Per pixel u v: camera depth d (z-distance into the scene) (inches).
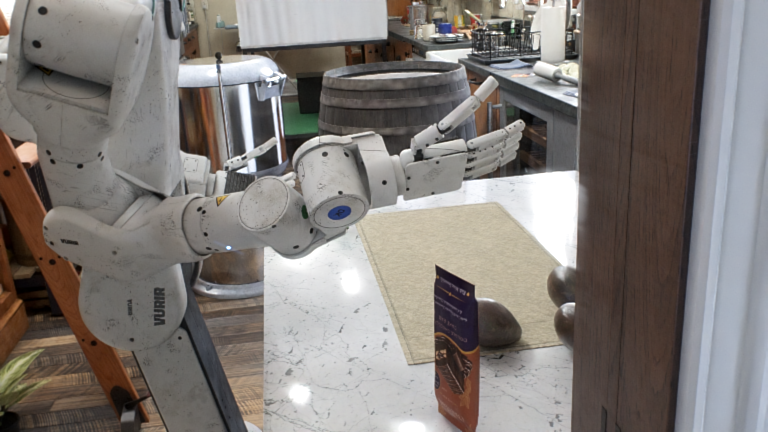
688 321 15.22
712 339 15.16
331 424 34.79
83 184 37.15
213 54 338.41
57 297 82.44
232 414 50.99
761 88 13.50
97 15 32.56
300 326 44.86
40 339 114.82
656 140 15.40
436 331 33.14
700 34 13.50
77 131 34.69
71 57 32.78
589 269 19.66
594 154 18.60
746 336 15.16
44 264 81.05
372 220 63.45
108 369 86.07
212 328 115.23
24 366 87.98
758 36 13.19
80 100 33.98
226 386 51.55
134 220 38.30
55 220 37.40
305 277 52.25
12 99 33.66
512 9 181.76
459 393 32.36
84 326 83.98
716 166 13.83
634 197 16.65
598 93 18.01
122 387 87.06
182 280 44.27
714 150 13.77
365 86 106.94
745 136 13.77
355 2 205.89
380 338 42.81
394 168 35.49
